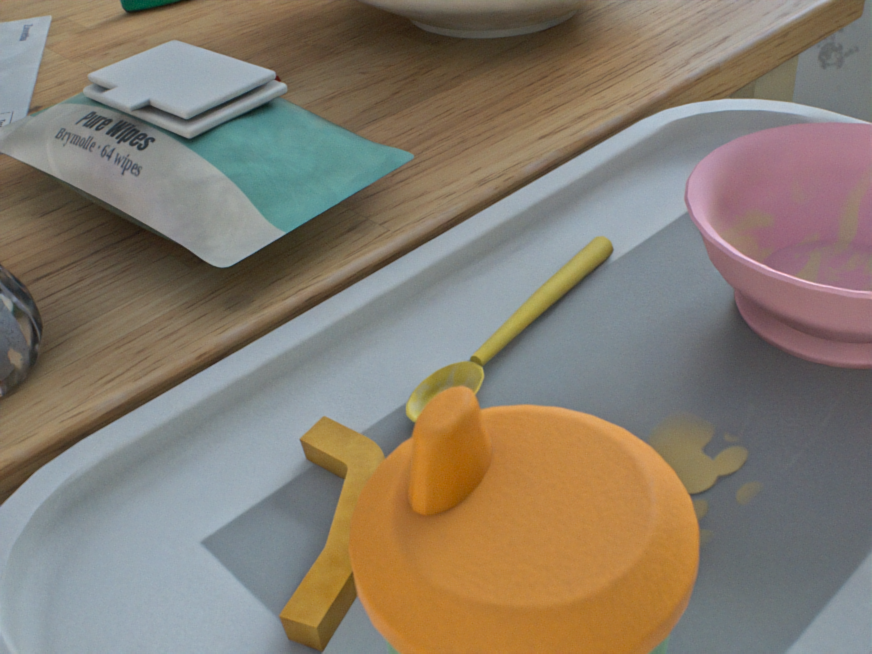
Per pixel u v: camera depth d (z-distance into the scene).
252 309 0.391
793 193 0.423
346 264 0.412
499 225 0.441
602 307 0.412
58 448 0.343
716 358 0.380
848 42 1.685
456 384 0.375
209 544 0.324
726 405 0.358
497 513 0.204
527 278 0.433
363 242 0.425
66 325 0.392
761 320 0.386
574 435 0.221
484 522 0.202
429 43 0.604
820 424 0.347
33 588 0.312
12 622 0.296
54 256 0.435
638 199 0.480
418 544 0.199
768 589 0.293
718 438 0.345
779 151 0.419
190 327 0.384
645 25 0.601
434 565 0.194
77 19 0.690
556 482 0.210
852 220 0.419
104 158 0.420
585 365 0.383
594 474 0.211
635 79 0.539
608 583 0.188
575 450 0.217
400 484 0.213
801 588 0.293
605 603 0.186
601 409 0.362
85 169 0.428
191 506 0.338
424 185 0.461
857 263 0.405
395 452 0.228
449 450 0.200
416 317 0.416
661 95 0.524
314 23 0.647
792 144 0.419
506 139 0.493
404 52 0.595
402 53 0.594
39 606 0.308
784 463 0.334
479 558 0.195
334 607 0.289
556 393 0.371
